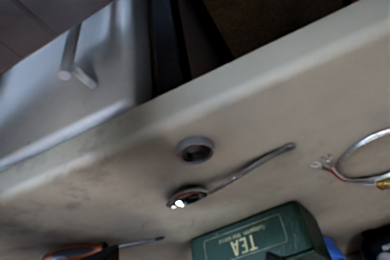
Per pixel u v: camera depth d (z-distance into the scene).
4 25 0.195
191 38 0.687
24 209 0.293
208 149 0.249
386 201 0.414
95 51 0.369
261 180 0.317
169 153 0.258
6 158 0.327
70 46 0.306
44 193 0.277
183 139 0.246
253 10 0.819
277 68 0.211
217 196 0.331
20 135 0.338
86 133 0.270
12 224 0.312
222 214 0.369
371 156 0.312
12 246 0.352
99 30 0.397
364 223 0.472
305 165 0.307
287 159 0.293
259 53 0.227
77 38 0.322
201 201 0.334
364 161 0.318
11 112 0.380
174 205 0.314
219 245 0.386
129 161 0.258
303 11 0.844
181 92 0.243
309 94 0.226
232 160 0.280
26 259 0.387
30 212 0.299
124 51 0.339
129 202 0.313
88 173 0.263
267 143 0.267
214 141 0.254
